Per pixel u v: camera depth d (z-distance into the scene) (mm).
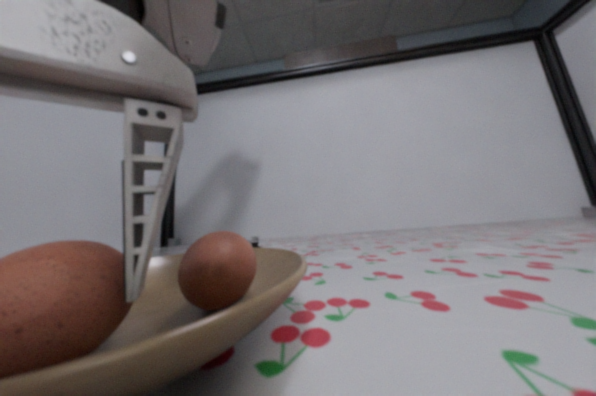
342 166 859
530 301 133
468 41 849
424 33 1689
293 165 888
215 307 123
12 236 447
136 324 127
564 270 186
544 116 790
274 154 909
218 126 972
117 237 682
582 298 132
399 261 271
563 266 197
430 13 1531
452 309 131
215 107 993
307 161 883
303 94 943
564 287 150
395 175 824
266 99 964
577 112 746
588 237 330
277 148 912
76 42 76
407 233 615
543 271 188
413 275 207
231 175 918
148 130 98
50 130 531
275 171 894
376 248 389
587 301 127
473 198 771
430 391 73
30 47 70
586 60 719
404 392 73
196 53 147
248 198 889
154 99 100
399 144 844
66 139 565
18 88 78
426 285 176
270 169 899
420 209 789
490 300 139
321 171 867
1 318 62
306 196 857
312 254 379
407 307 139
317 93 934
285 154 902
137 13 122
